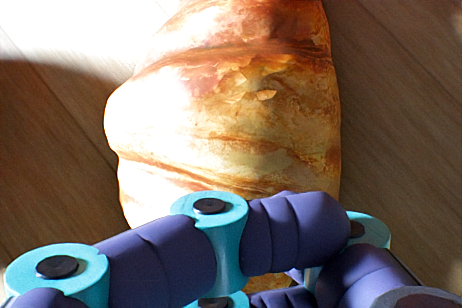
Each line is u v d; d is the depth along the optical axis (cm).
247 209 11.8
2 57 23.2
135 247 10.7
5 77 23.1
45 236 22.1
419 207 19.3
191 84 16.8
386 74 19.9
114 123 18.4
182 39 18.0
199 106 16.6
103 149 21.9
